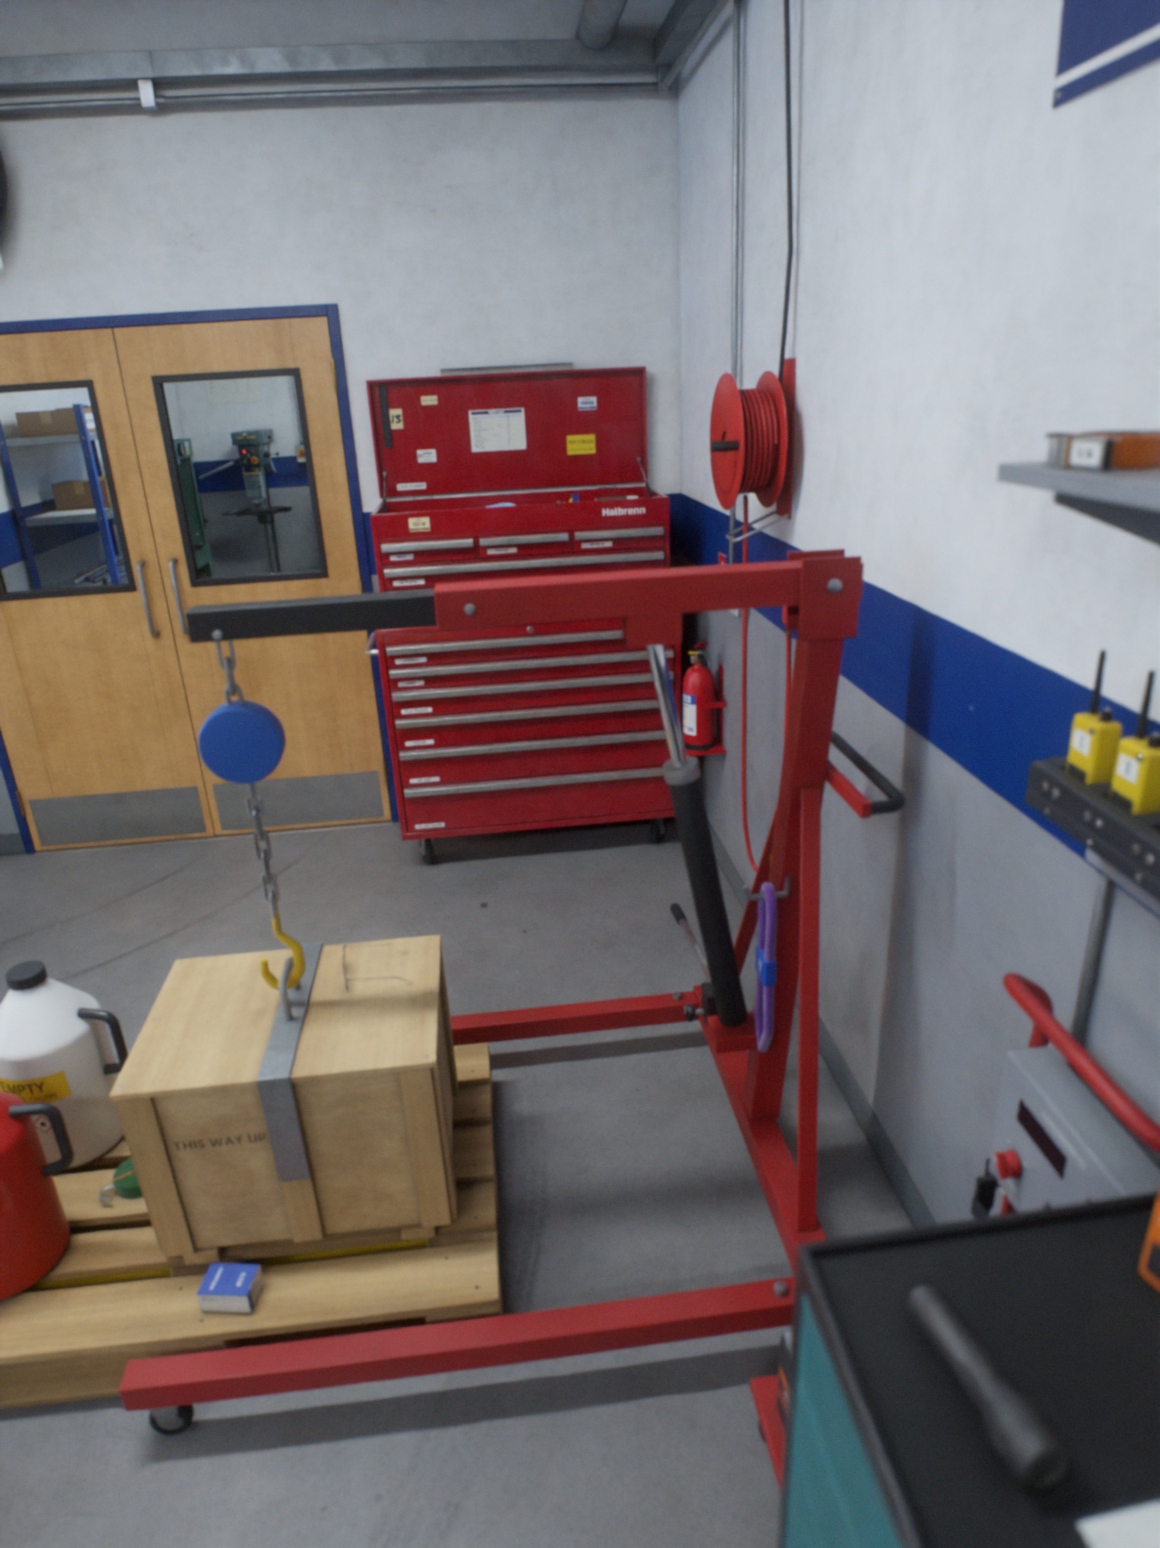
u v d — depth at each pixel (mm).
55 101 3106
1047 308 1361
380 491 3702
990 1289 859
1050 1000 1388
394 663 3463
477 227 3449
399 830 4189
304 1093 1826
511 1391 1814
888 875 2120
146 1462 1710
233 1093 1808
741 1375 1823
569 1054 2738
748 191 2670
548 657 3520
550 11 3226
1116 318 1217
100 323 3413
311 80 3223
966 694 1702
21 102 3148
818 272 2213
